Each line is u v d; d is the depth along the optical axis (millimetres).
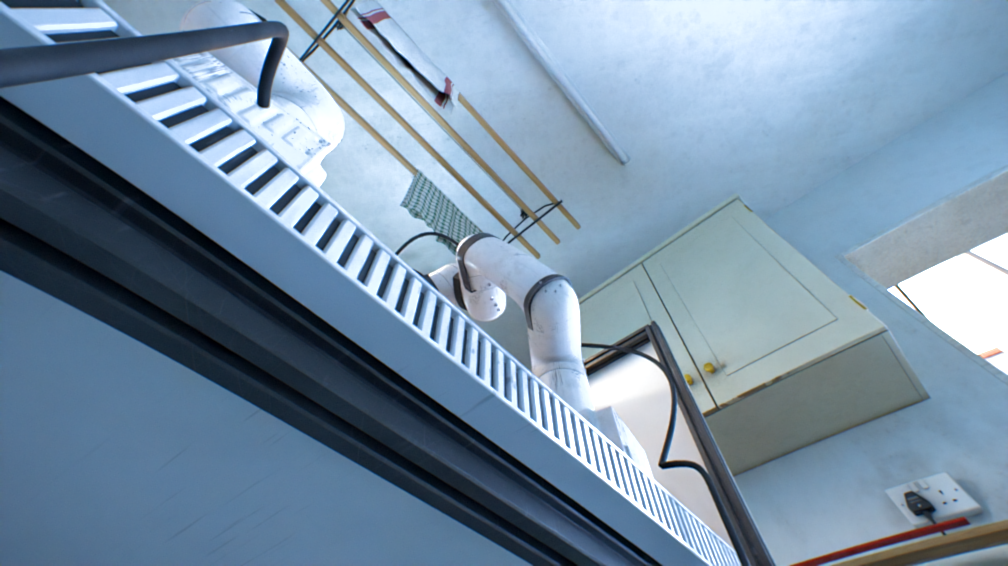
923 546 802
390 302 219
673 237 1970
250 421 282
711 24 1718
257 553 370
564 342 615
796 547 1296
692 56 1777
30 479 306
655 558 350
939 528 996
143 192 191
